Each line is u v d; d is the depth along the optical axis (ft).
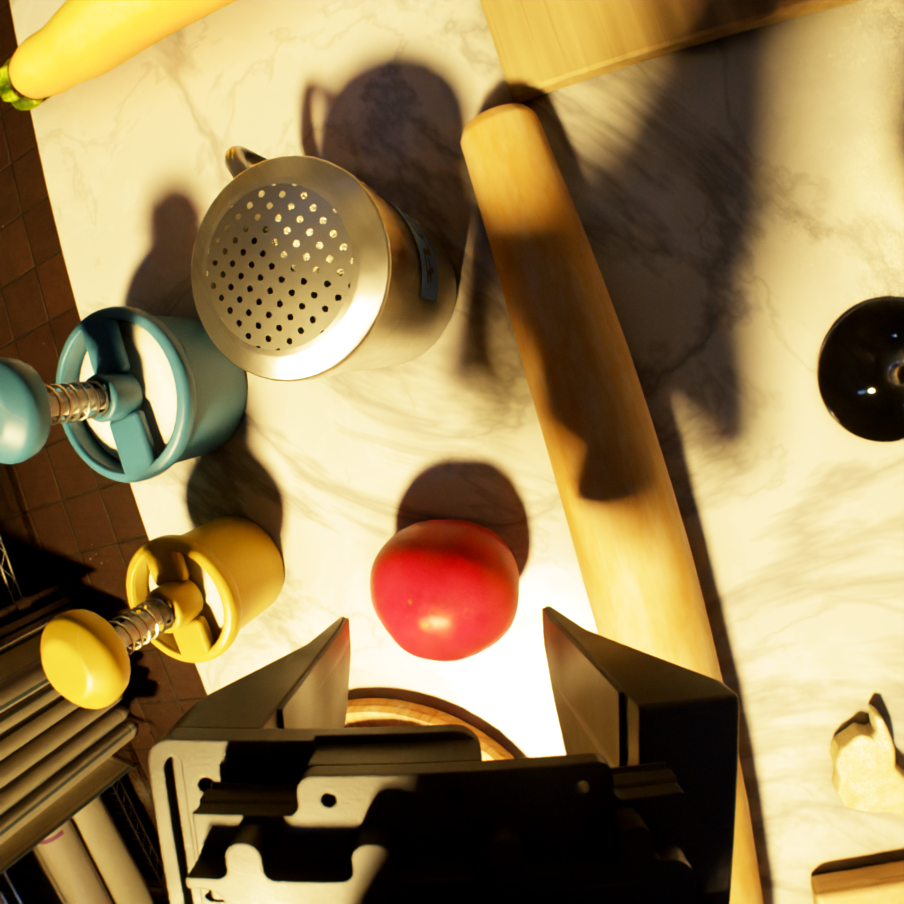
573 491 0.720
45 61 0.871
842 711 0.780
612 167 0.762
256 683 0.415
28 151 4.651
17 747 3.535
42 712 3.849
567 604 0.875
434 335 0.820
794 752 0.809
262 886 0.266
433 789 0.284
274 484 0.984
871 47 0.640
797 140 0.689
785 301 0.727
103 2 0.785
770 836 0.837
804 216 0.703
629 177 0.758
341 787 0.284
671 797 0.282
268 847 0.279
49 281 4.764
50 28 0.834
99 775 4.363
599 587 0.728
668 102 0.727
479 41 0.781
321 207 0.558
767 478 0.768
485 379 0.857
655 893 0.263
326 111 0.860
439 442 0.892
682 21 0.673
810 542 0.763
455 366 0.867
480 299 0.841
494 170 0.687
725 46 0.694
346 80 0.843
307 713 0.425
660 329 0.779
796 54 0.670
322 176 0.561
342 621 0.579
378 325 0.587
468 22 0.781
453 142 0.816
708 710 0.341
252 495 1.000
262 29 0.866
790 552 0.773
